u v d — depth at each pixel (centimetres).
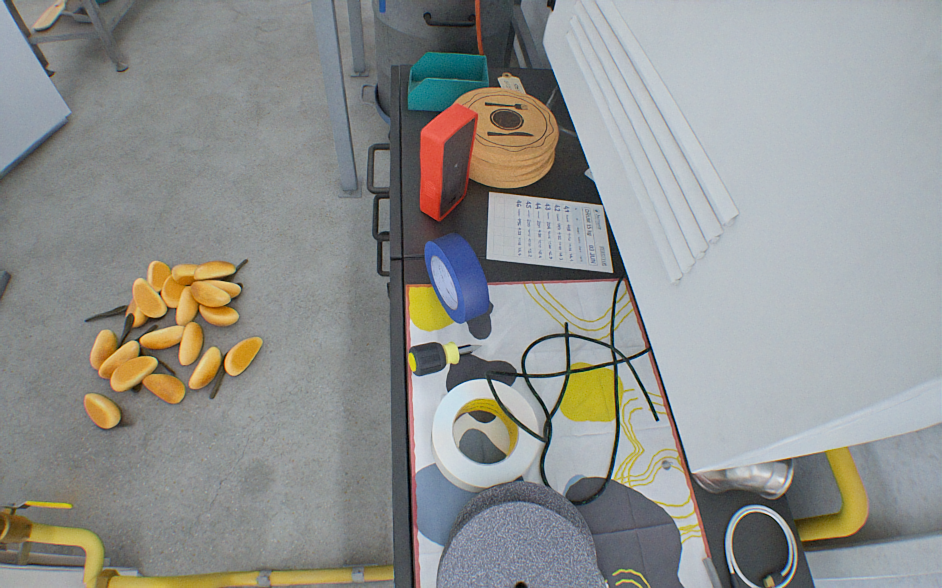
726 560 48.6
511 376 59.8
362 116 177.8
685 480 53.6
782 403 27.9
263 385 114.6
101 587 57.9
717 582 45.8
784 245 27.7
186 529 94.1
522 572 37.5
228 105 176.1
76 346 115.0
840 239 23.5
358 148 167.1
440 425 50.5
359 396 115.4
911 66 18.4
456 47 129.2
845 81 22.4
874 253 21.4
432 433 49.9
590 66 55.7
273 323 124.7
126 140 161.1
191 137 164.2
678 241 39.2
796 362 26.8
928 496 40.4
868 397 21.7
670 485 53.2
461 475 47.6
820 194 24.7
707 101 34.7
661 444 56.0
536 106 82.3
